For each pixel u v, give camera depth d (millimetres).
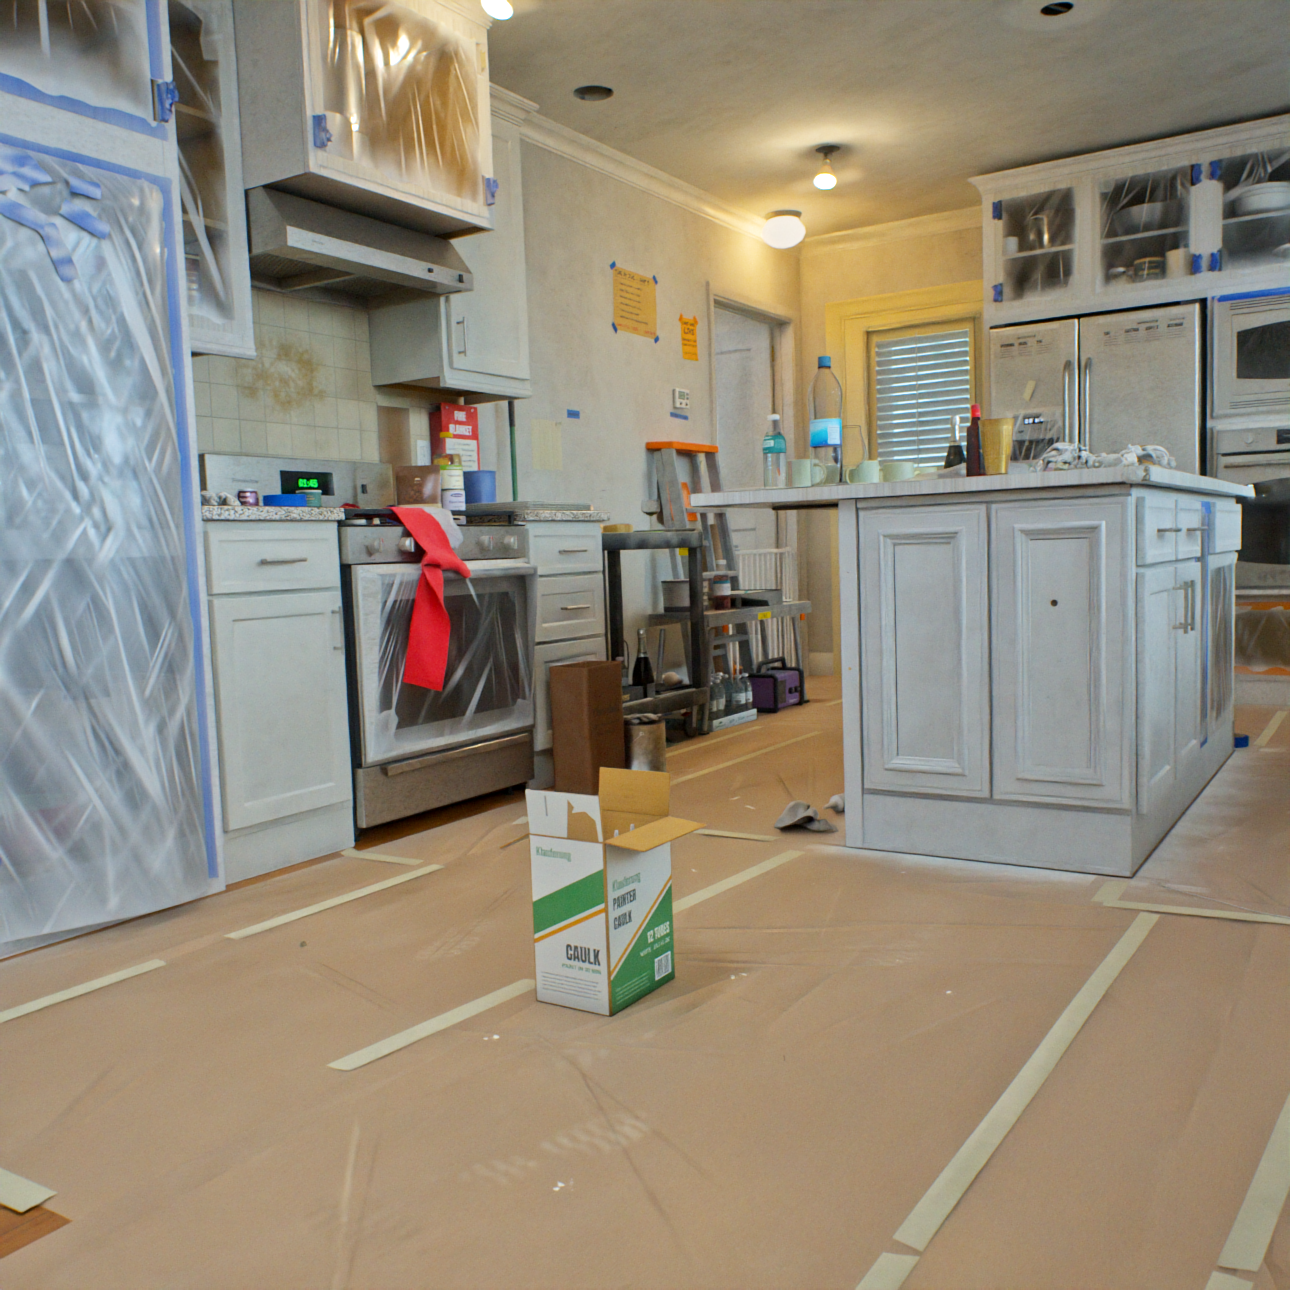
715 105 4745
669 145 5194
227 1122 1675
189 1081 1813
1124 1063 1758
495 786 3725
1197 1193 1406
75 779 2489
